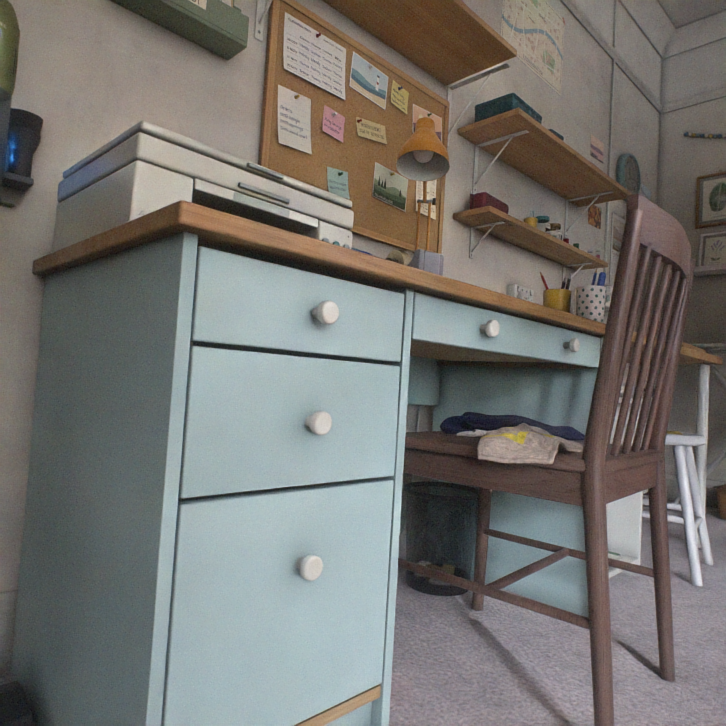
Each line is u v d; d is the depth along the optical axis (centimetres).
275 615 72.1
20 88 100.9
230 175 87.0
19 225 101.0
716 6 307.1
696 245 319.6
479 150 203.7
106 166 84.1
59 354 91.3
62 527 83.9
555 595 146.3
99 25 110.4
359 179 159.3
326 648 78.3
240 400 68.1
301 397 74.7
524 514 154.3
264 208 91.6
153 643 60.7
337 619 79.7
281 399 72.4
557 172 221.9
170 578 62.0
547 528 149.3
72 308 88.4
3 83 84.2
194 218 60.6
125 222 77.4
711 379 309.1
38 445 95.6
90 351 81.1
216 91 128.6
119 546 68.6
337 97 153.1
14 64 86.0
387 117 167.2
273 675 71.9
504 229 201.1
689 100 326.2
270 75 137.1
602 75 279.2
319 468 77.1
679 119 331.2
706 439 215.0
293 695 74.2
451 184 192.0
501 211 186.9
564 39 250.0
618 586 165.2
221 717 66.7
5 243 99.5
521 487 95.4
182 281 62.7
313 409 76.2
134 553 65.5
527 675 109.8
